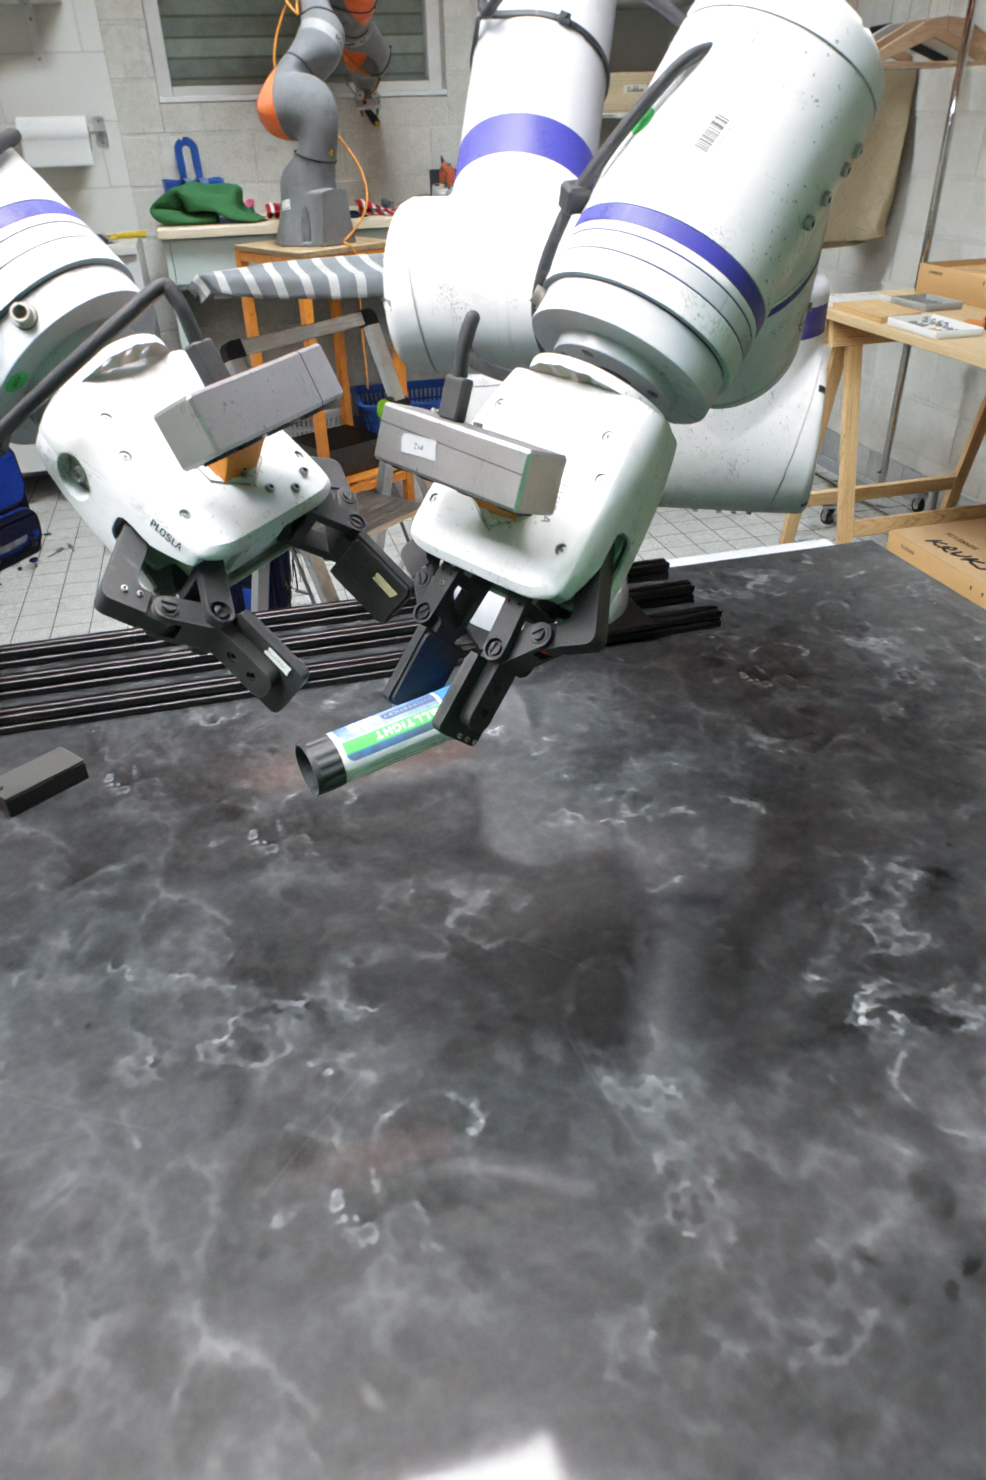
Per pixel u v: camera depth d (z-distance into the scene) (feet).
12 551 10.389
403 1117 1.930
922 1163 1.818
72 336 1.414
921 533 8.860
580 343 1.456
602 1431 1.465
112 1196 1.804
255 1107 1.958
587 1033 2.092
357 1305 1.628
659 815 2.724
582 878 2.511
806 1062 2.015
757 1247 1.693
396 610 1.671
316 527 6.900
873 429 11.916
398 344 1.967
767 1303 1.614
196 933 2.379
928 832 2.631
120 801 2.846
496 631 1.481
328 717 3.211
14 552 10.412
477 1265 1.679
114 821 2.766
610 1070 2.011
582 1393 1.509
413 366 2.028
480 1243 1.712
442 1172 1.828
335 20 9.552
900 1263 1.664
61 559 10.590
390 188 12.584
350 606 3.774
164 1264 1.695
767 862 2.545
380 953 2.306
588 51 1.951
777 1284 1.640
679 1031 2.090
